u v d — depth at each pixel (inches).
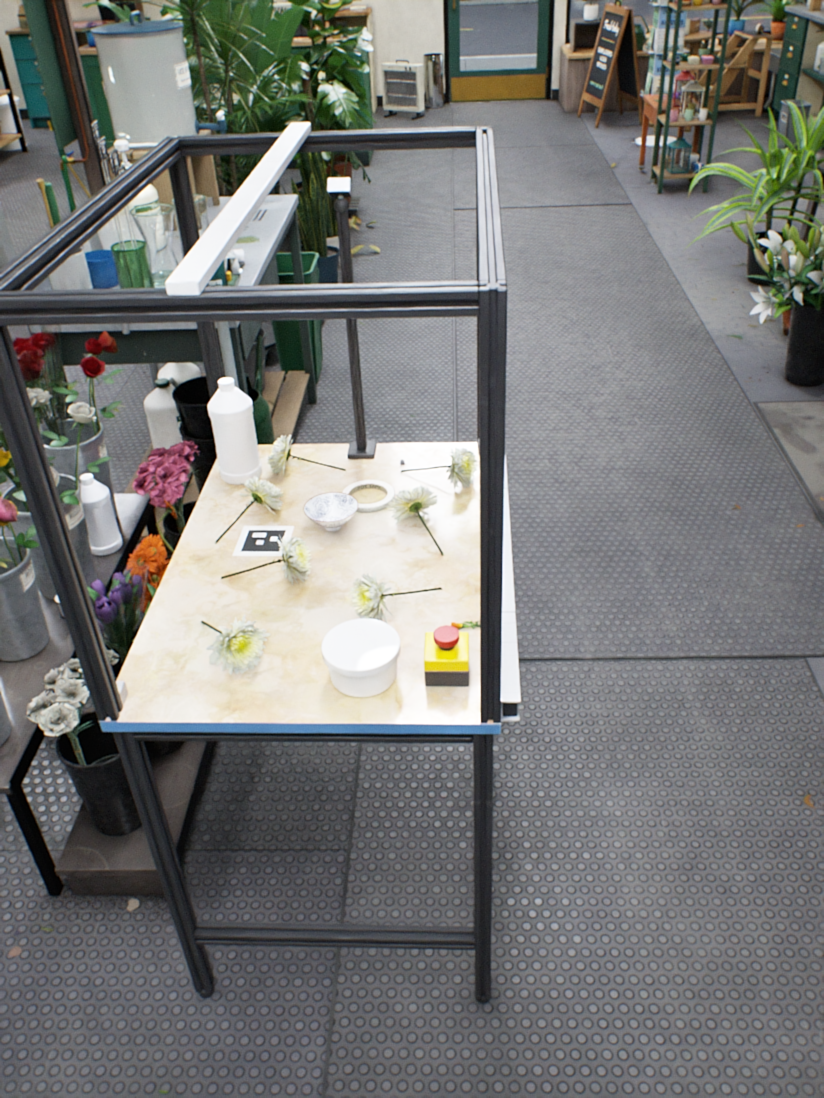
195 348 103.45
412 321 186.72
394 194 267.21
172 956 75.59
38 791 90.35
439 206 255.09
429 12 361.93
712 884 78.92
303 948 75.73
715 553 117.86
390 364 169.91
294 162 296.51
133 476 128.87
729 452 138.61
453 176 280.84
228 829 85.77
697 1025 69.22
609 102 352.31
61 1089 67.38
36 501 46.25
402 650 58.93
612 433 144.81
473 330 181.15
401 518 70.30
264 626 61.40
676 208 244.86
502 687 56.01
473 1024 69.91
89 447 95.37
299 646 59.62
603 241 223.70
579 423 147.94
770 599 109.90
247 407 73.46
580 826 84.32
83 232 50.70
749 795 86.45
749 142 303.60
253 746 94.11
